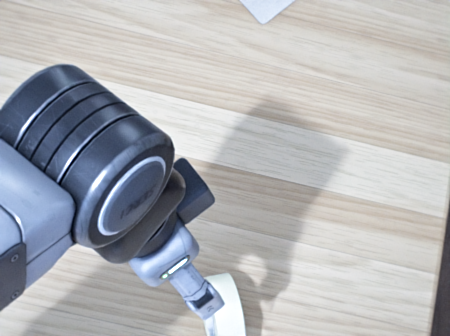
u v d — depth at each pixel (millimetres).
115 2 871
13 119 447
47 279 800
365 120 871
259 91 866
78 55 854
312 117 866
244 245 828
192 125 850
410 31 900
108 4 870
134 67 858
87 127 440
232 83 865
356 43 890
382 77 884
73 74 460
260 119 859
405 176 862
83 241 450
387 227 848
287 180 848
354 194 852
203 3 882
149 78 857
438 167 868
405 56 893
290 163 852
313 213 843
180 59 865
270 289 821
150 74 858
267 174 847
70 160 436
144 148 440
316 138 861
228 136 852
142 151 440
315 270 830
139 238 501
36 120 444
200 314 642
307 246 835
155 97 853
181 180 508
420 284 838
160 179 463
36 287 797
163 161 460
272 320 814
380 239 844
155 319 802
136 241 500
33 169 437
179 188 504
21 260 422
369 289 831
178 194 506
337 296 826
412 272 840
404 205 855
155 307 805
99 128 440
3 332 785
